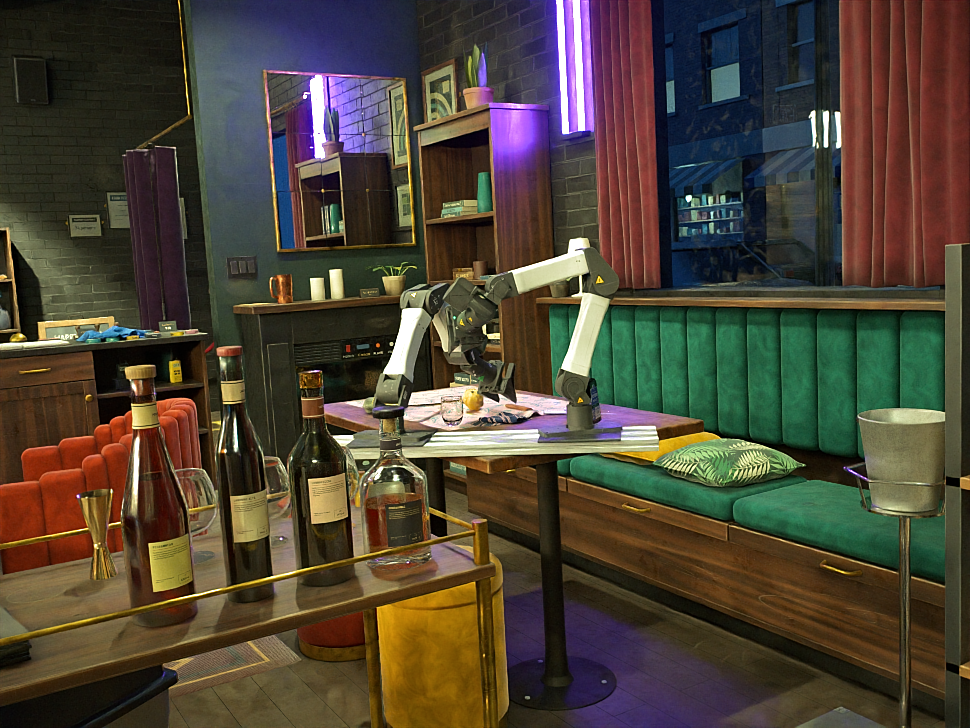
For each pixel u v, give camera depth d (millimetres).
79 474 2945
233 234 4920
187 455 3216
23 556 2903
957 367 1592
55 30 7478
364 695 2667
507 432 2365
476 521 1289
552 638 2637
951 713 1672
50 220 7554
